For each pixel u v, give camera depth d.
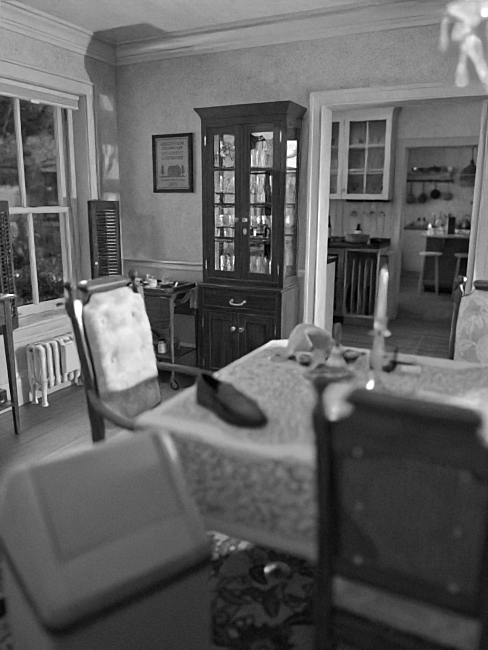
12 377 3.032
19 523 0.957
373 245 5.625
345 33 3.260
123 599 0.973
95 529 0.998
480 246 3.167
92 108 3.872
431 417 0.889
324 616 1.190
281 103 3.196
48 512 0.973
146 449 1.132
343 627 1.185
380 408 0.929
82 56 3.746
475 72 3.001
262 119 3.302
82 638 0.938
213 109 3.403
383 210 6.097
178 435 1.378
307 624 1.701
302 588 1.865
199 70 3.756
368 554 1.108
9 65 3.193
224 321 3.674
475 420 0.852
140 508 1.060
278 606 1.779
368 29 3.196
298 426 1.429
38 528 0.951
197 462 1.368
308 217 3.598
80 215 4.042
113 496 1.046
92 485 1.038
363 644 1.169
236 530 1.354
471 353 2.313
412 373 1.862
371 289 5.855
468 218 9.974
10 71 3.204
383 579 1.101
